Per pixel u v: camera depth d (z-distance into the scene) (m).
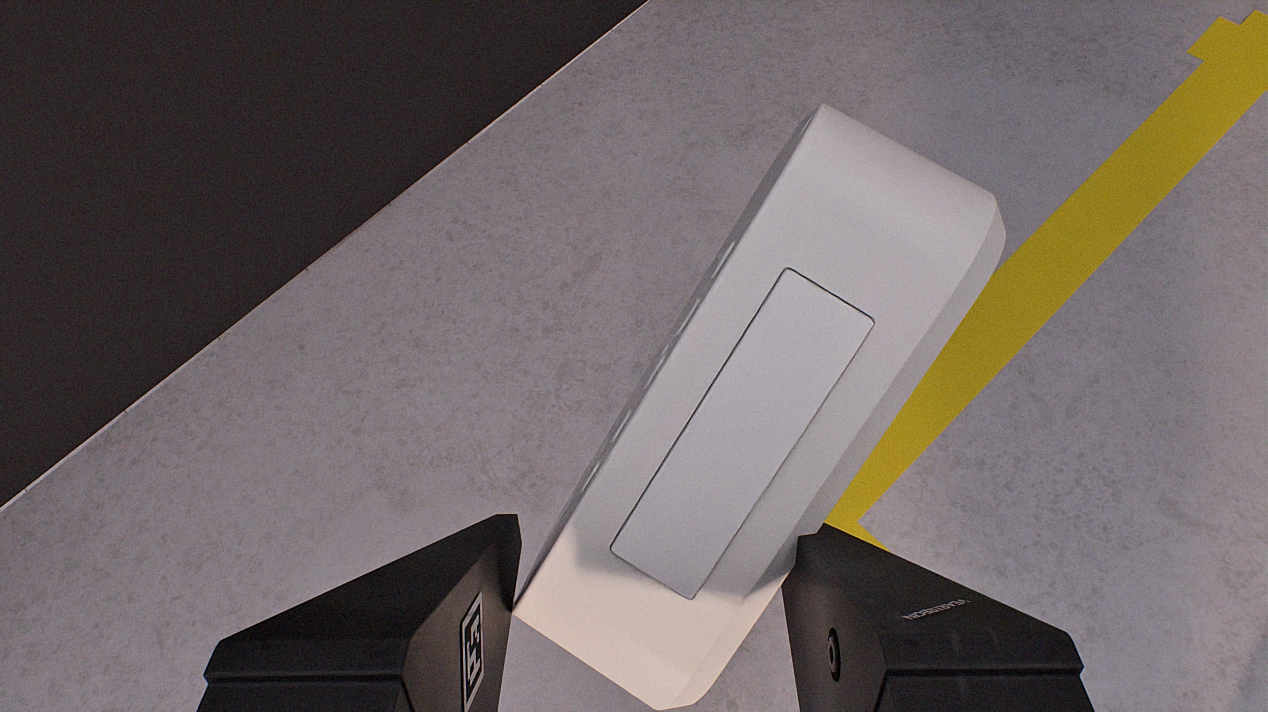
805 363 0.164
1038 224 0.443
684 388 0.169
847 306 0.161
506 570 0.185
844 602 0.131
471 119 0.502
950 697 0.107
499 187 0.494
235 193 0.419
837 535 0.173
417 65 0.450
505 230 0.479
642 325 0.442
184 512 0.424
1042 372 0.407
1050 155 0.461
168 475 0.434
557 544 0.178
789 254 0.163
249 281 0.459
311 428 0.437
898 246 0.160
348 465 0.425
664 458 0.172
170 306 0.433
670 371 0.169
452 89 0.477
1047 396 0.401
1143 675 0.344
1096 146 0.460
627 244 0.466
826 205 0.161
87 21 0.326
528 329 0.449
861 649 0.121
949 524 0.380
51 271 0.378
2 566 0.422
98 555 0.419
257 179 0.423
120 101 0.353
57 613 0.408
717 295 0.166
